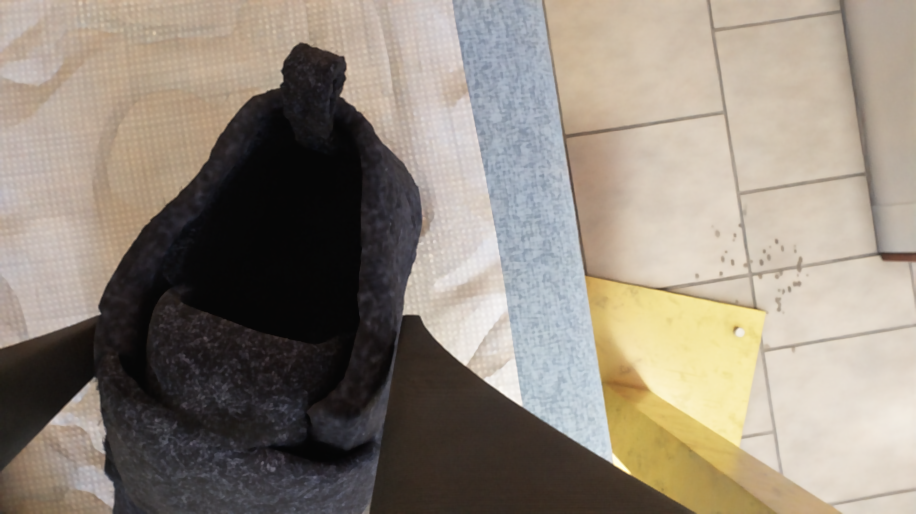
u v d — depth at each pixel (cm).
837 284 106.9
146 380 8.7
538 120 15.2
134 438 8.3
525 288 15.2
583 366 15.4
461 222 15.0
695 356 104.7
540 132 15.2
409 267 13.0
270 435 8.5
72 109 14.7
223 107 14.8
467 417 6.6
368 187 9.1
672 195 105.8
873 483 107.4
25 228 14.6
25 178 14.6
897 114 98.7
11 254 14.6
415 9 14.9
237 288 14.0
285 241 14.3
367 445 9.7
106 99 14.7
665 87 105.6
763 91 106.3
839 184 106.9
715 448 71.8
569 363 15.2
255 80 14.8
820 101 106.7
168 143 14.8
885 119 101.3
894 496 107.6
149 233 9.1
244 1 14.8
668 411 89.1
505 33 15.1
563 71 104.9
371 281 9.1
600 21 105.1
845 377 107.1
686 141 105.8
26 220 14.6
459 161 15.0
